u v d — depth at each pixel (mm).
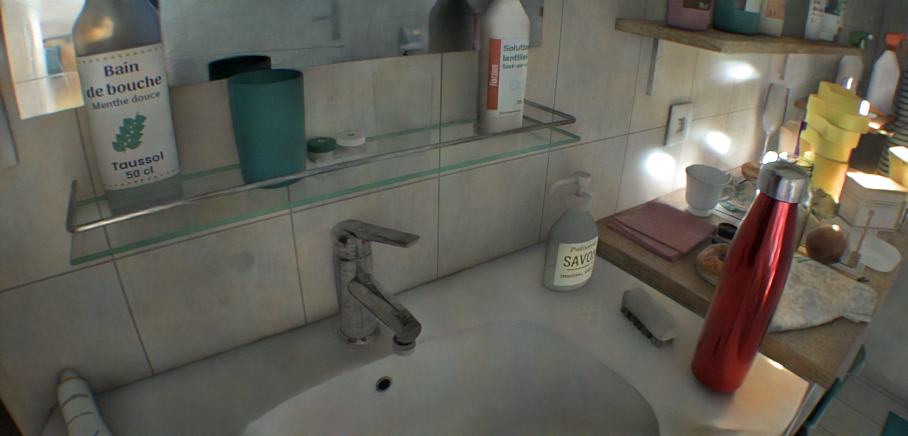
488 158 532
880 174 1556
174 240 490
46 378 446
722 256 755
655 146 946
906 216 940
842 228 915
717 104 1039
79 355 464
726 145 1140
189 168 473
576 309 672
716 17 758
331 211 592
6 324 403
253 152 421
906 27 1700
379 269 669
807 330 625
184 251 501
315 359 569
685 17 656
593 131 816
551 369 652
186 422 467
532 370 668
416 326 488
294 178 416
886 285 724
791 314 624
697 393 531
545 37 678
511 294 699
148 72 344
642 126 894
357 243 540
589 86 769
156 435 446
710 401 519
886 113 1324
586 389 610
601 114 812
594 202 893
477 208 730
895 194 871
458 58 611
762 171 442
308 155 509
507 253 807
